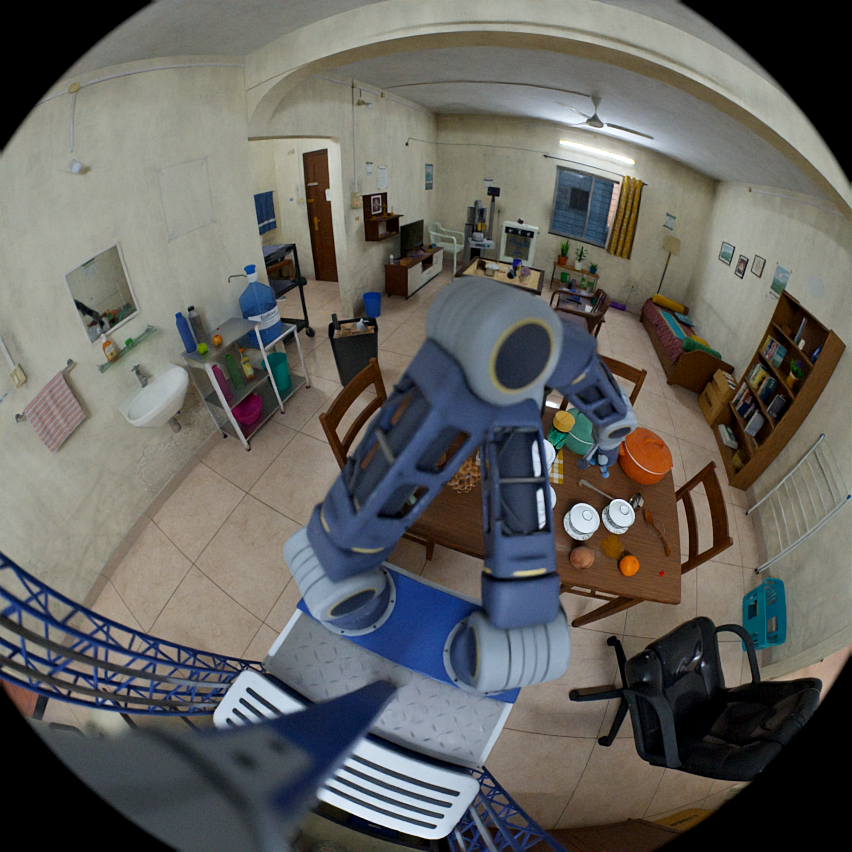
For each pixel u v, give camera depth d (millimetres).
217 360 1903
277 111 1313
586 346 276
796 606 547
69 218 530
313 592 325
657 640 722
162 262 1218
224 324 1815
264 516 1686
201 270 1509
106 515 1185
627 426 410
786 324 1182
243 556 1485
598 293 2534
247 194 1550
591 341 278
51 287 600
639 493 885
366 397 2471
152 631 1022
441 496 977
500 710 359
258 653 1101
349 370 2437
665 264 3406
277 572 1442
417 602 489
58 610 668
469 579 1459
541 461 373
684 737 309
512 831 350
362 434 2186
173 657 954
